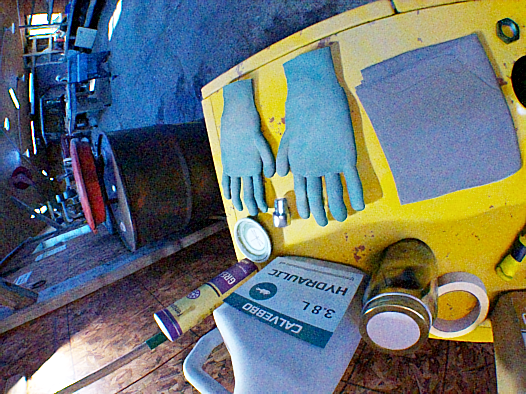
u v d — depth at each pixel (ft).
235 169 1.284
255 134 1.128
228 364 1.397
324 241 1.086
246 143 1.175
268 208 1.284
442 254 0.689
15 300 1.761
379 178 0.817
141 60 8.084
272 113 1.077
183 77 6.264
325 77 0.800
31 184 8.662
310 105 0.875
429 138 0.620
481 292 0.518
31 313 1.866
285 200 1.126
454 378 0.681
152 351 1.572
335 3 2.843
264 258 1.333
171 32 6.101
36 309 1.951
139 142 2.551
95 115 18.084
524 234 0.395
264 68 1.021
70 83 10.104
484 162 0.490
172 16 5.844
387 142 0.735
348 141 0.821
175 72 6.494
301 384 0.480
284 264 1.119
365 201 0.886
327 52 0.754
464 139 0.526
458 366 0.740
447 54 0.469
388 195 0.808
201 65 5.560
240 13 4.174
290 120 0.964
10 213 6.985
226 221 5.008
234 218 1.527
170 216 2.867
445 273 0.688
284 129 1.060
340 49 0.750
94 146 17.028
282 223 1.126
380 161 0.796
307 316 0.721
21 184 8.223
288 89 0.937
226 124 1.251
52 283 3.128
